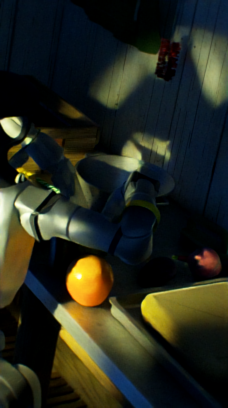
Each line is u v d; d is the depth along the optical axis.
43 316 2.175
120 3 2.657
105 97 2.883
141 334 1.927
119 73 2.811
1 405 2.003
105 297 2.013
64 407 2.779
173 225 2.475
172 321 1.922
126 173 2.555
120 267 2.218
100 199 2.369
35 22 3.025
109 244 1.779
